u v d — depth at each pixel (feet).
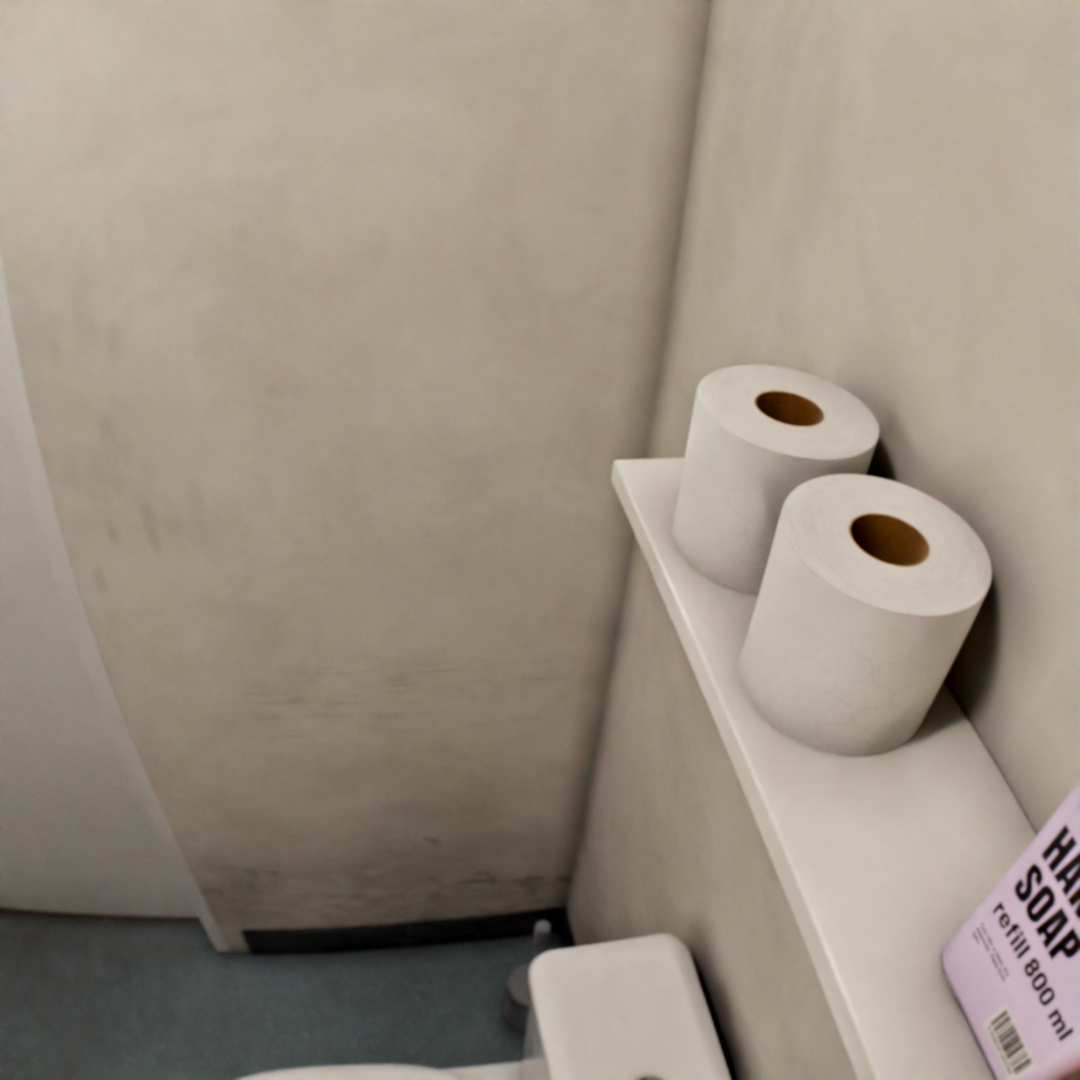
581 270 2.791
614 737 3.953
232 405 2.823
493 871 4.855
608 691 4.020
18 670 3.625
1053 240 1.153
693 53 2.396
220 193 2.384
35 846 4.461
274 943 4.981
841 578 1.241
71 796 4.226
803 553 1.282
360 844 4.458
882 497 1.425
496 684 3.876
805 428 1.590
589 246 2.744
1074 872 0.787
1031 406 1.263
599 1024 2.538
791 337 2.094
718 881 2.722
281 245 2.532
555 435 3.158
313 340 2.750
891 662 1.246
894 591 1.225
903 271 1.588
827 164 1.816
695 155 2.575
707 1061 2.432
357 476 3.095
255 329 2.681
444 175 2.509
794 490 1.418
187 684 3.534
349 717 3.833
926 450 1.577
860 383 1.798
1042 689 1.259
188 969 4.864
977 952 0.947
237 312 2.631
